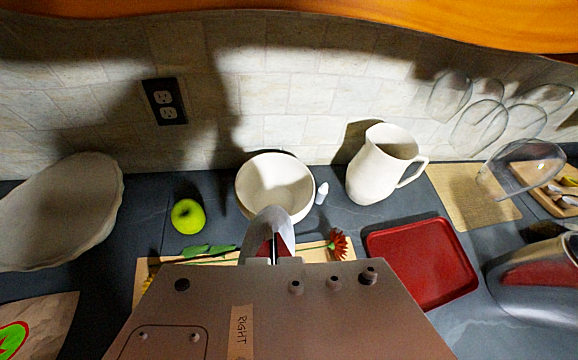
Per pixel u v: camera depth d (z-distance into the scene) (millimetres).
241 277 82
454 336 378
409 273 457
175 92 382
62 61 290
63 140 421
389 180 452
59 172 406
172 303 67
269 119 476
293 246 301
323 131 525
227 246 470
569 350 384
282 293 74
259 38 330
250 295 73
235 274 84
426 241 508
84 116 384
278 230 176
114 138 449
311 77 402
